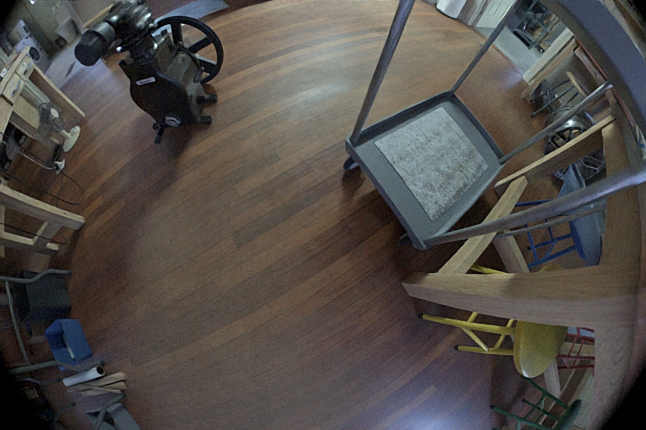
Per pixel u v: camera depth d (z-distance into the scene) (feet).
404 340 2.177
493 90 3.980
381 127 2.425
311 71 3.372
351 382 1.957
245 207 2.541
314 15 4.120
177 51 1.961
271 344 2.054
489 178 2.381
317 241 2.497
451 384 1.944
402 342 2.167
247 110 2.996
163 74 1.798
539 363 0.794
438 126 2.536
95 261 1.987
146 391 1.478
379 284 2.394
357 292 2.345
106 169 2.464
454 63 4.067
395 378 1.992
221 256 2.324
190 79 2.269
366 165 2.132
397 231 2.621
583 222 1.262
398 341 2.170
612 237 0.396
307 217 2.577
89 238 2.072
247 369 1.905
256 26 3.810
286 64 3.391
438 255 2.563
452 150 2.436
